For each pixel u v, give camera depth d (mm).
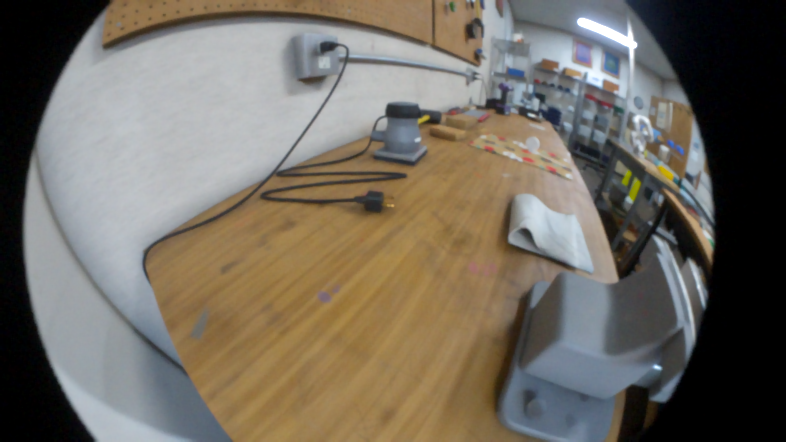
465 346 184
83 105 122
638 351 65
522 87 3508
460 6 899
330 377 167
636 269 984
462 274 254
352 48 536
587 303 123
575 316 118
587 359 96
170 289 234
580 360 100
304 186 439
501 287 234
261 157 469
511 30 2944
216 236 325
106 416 117
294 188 438
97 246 215
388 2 513
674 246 702
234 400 142
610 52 2078
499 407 127
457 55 1108
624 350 76
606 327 101
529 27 3103
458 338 191
